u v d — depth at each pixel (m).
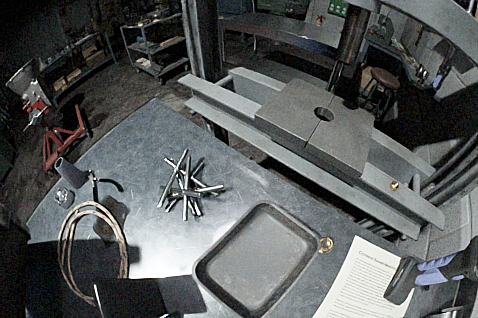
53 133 1.033
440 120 0.566
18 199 0.736
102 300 0.072
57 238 0.179
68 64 3.731
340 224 0.264
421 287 0.142
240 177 0.325
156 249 0.226
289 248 0.233
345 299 0.173
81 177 0.277
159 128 0.400
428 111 0.717
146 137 0.380
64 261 0.154
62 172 0.225
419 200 0.241
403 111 1.191
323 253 0.228
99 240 0.212
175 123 0.412
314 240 0.222
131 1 5.217
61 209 0.227
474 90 0.284
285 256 0.225
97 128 1.599
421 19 0.110
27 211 0.720
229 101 0.411
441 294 0.103
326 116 0.383
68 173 0.240
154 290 0.167
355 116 0.359
